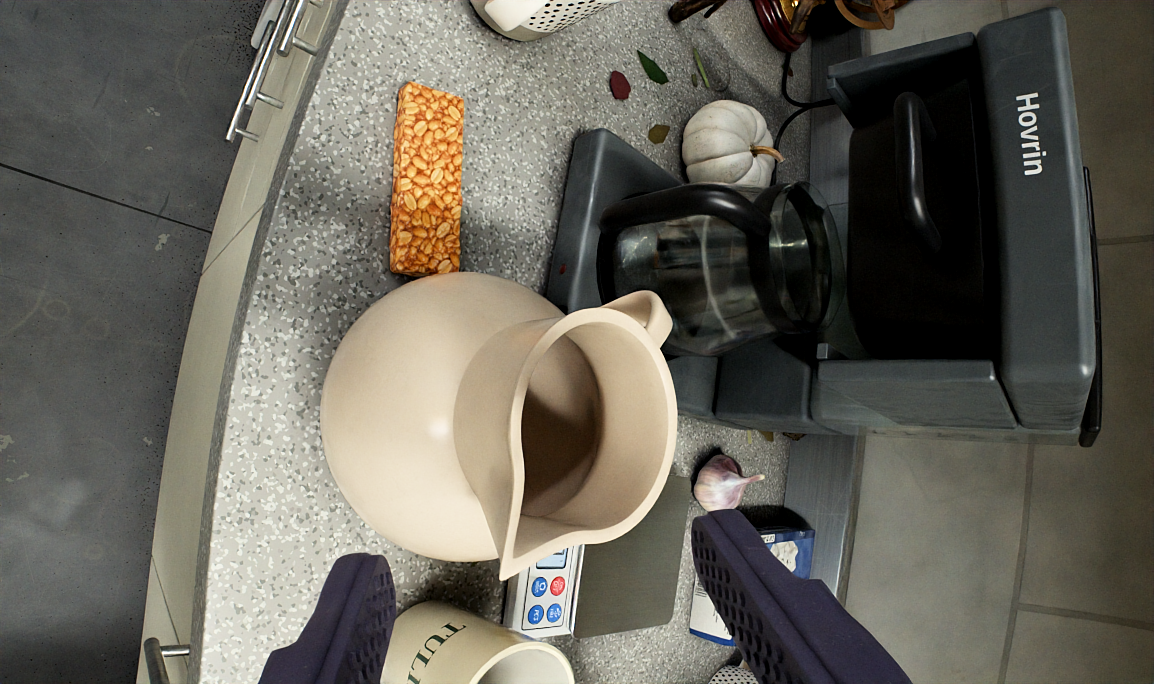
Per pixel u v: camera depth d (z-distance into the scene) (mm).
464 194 355
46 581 734
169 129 847
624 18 466
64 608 749
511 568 186
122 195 801
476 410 202
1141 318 476
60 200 739
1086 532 481
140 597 830
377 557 115
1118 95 512
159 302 858
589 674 450
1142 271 480
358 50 290
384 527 234
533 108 394
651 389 252
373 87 300
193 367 650
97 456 787
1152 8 501
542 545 197
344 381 223
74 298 758
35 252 720
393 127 313
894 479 631
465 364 217
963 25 643
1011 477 544
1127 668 432
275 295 268
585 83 433
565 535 205
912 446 624
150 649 368
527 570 383
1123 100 508
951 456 592
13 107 697
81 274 764
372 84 299
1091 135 527
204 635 237
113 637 796
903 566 604
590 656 451
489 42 360
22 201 707
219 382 481
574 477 311
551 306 266
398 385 213
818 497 675
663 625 524
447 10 332
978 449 573
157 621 618
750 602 99
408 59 315
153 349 854
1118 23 520
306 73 530
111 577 798
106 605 791
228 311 516
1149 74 495
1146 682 421
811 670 78
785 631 88
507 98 376
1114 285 497
